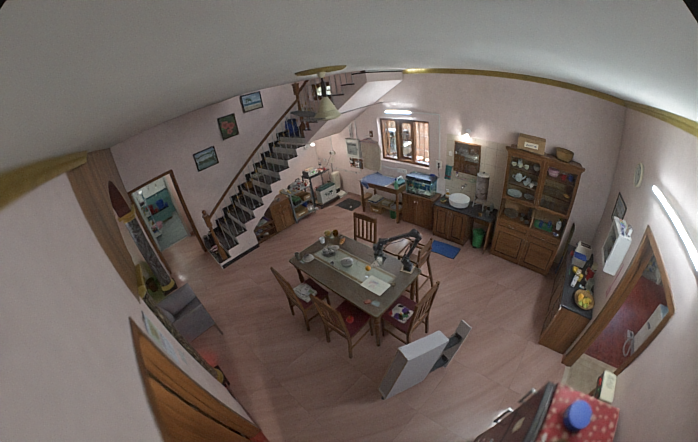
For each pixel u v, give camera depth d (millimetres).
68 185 853
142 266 4342
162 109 1385
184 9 183
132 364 774
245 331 3498
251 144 5421
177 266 5112
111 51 182
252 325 3586
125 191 3522
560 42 379
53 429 146
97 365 497
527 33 401
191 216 4937
